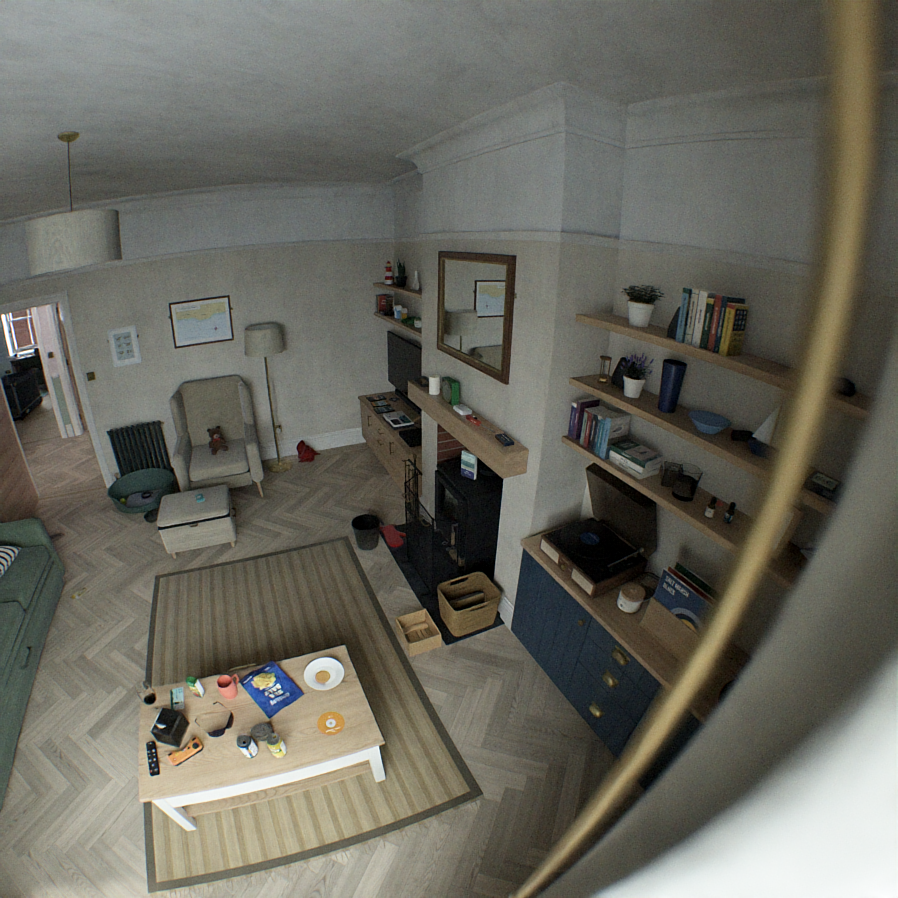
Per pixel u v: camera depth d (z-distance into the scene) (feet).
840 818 0.182
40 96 2.764
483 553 9.814
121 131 4.611
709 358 4.336
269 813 4.927
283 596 9.378
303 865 4.273
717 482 5.268
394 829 4.930
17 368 22.569
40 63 2.194
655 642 5.251
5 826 3.408
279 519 12.166
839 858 0.178
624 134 5.217
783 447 0.256
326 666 6.134
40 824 3.676
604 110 4.751
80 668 6.592
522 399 7.184
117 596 8.639
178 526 9.816
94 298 10.780
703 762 0.548
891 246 2.742
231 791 4.390
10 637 5.592
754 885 0.237
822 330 0.216
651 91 4.031
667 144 4.778
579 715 6.807
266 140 6.754
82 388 11.480
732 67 2.916
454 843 4.773
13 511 9.799
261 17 2.562
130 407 12.571
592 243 5.825
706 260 4.803
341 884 4.096
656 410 5.418
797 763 0.214
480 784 5.676
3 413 10.065
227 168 8.716
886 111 2.262
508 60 3.730
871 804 0.165
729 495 5.111
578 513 8.039
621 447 6.047
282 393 14.918
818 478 3.546
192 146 6.300
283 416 15.252
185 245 11.564
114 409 12.320
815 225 3.410
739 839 0.253
